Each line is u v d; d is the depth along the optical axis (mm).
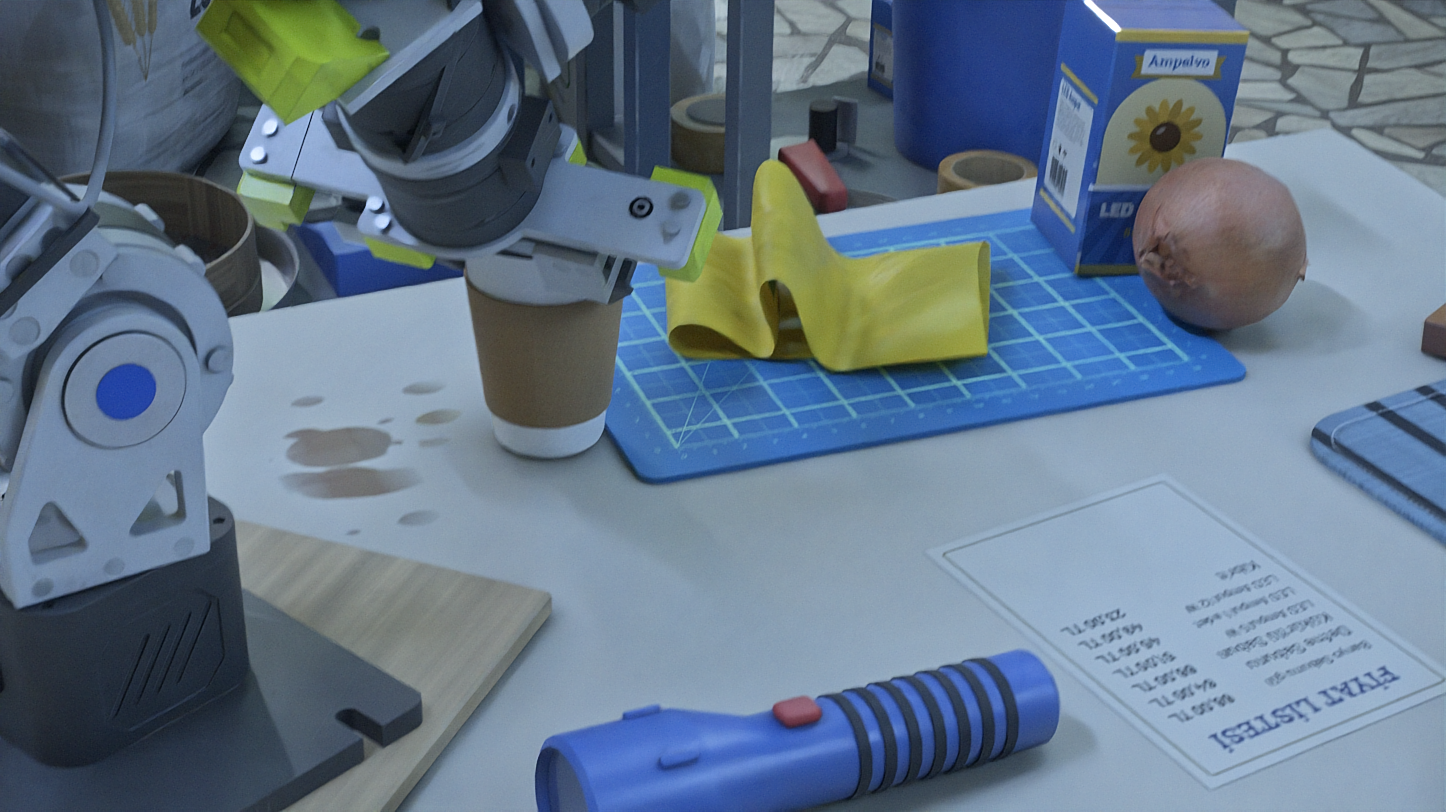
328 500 888
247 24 667
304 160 805
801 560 857
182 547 709
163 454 691
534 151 745
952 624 823
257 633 778
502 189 761
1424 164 3098
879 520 881
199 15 2903
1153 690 790
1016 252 1079
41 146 2759
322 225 2447
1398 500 893
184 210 2366
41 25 2693
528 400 896
